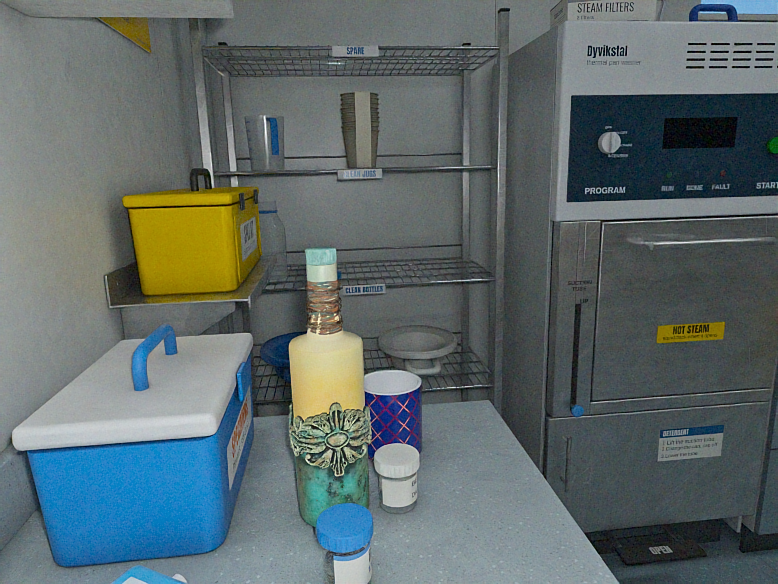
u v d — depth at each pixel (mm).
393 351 1693
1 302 591
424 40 1820
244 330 1906
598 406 1516
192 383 564
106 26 921
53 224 711
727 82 1362
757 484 1641
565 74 1309
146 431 484
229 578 496
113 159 922
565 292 1431
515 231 1692
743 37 1342
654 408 1540
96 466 489
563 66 1306
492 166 1501
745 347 1533
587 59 1308
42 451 482
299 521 574
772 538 1782
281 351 1836
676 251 1444
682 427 1565
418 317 2027
